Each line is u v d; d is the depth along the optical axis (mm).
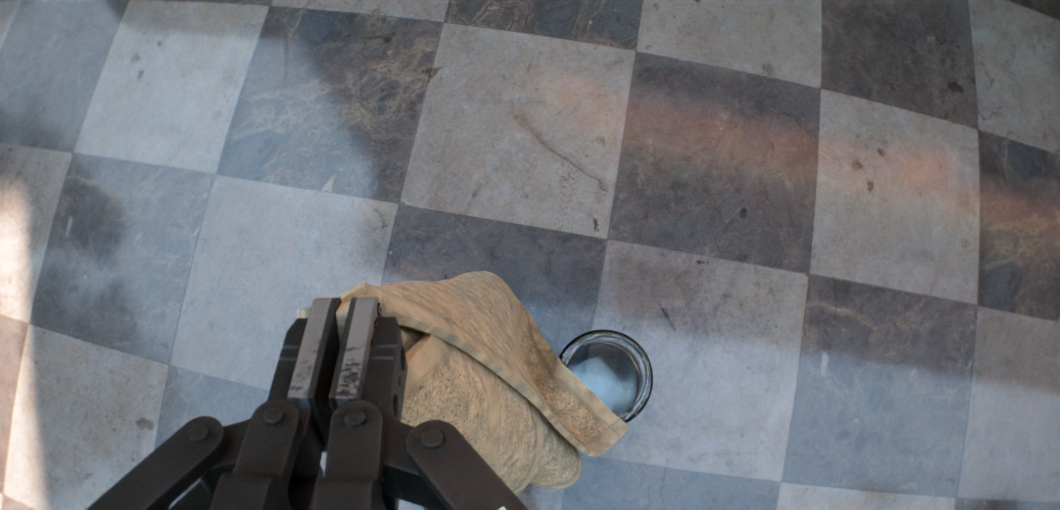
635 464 609
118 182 670
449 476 159
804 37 690
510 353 396
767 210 653
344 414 173
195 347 634
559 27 694
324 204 661
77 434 617
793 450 608
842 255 643
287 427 170
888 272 639
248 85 688
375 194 662
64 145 681
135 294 646
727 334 630
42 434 617
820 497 598
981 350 621
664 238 649
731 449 609
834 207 653
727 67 683
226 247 654
